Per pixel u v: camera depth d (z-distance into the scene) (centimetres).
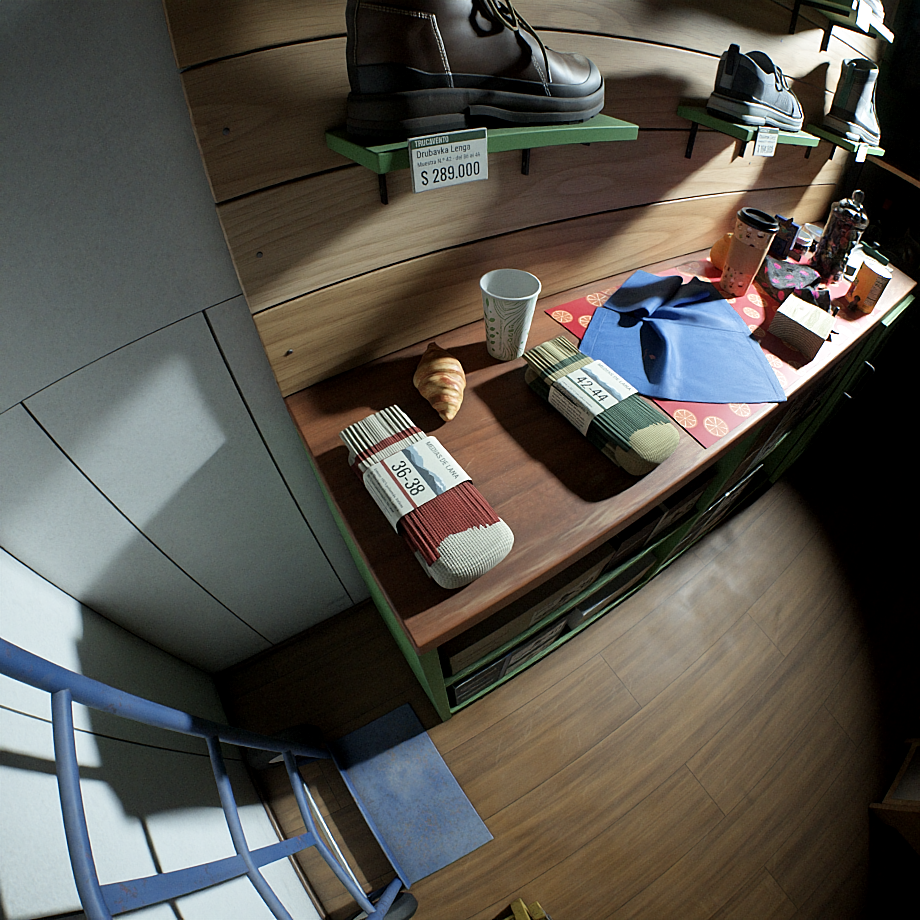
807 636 110.0
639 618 118.4
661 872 76.7
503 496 49.7
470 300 65.2
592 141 39.6
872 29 43.2
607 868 79.0
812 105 69.3
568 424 56.0
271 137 35.9
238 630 98.0
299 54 31.2
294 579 95.7
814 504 138.4
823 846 72.2
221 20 25.4
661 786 90.2
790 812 80.3
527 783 93.5
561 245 66.4
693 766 92.3
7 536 47.4
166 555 69.4
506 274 59.2
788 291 70.9
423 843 84.5
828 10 42.1
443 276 59.6
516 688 108.4
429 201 50.2
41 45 19.2
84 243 33.8
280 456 69.3
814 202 100.5
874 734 87.9
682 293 72.2
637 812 86.9
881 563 121.6
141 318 42.8
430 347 61.9
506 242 60.8
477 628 62.0
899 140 109.7
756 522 135.3
